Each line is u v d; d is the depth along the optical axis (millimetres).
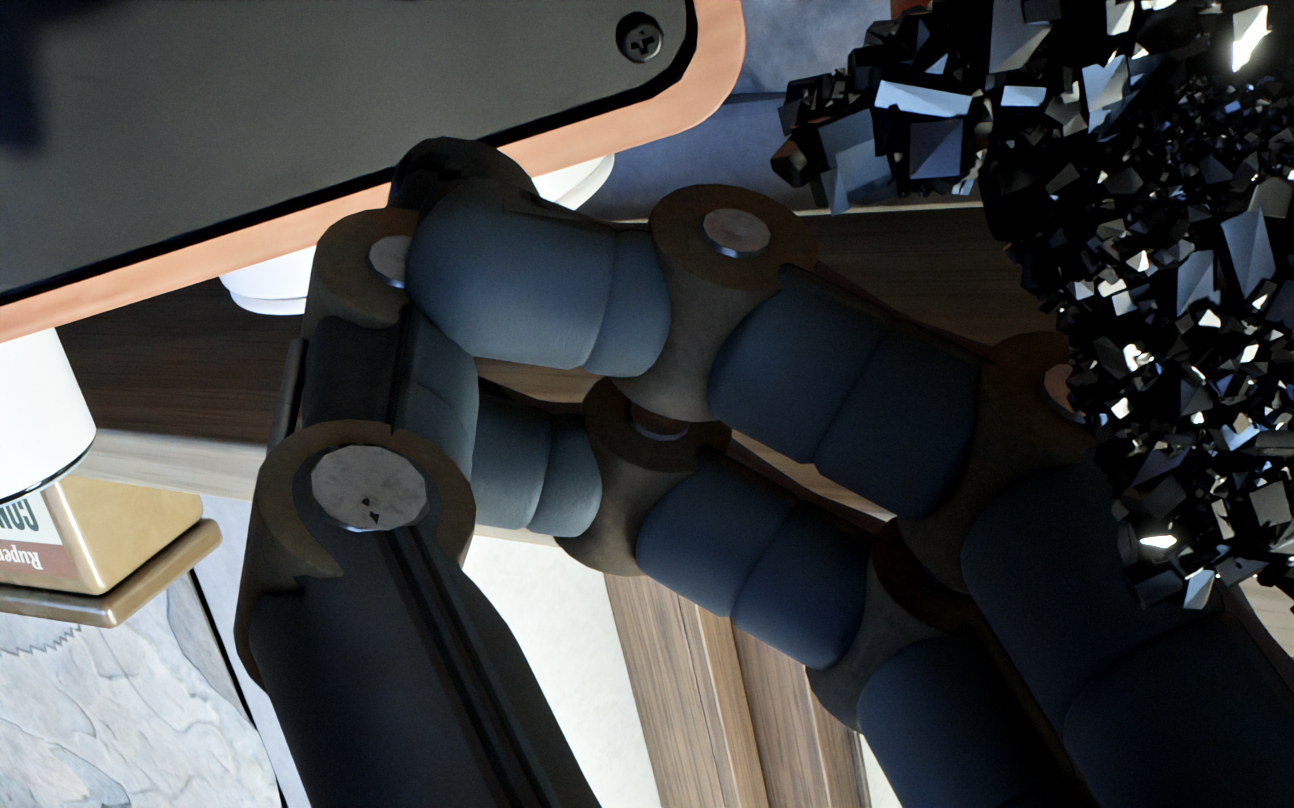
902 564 137
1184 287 79
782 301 126
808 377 126
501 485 146
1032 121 82
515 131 206
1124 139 80
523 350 134
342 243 139
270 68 208
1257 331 79
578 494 146
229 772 1059
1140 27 75
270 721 983
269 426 508
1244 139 75
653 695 949
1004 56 79
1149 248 79
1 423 392
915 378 123
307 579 119
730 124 513
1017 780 126
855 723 145
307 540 119
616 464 143
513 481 146
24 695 1252
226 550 904
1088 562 114
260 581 124
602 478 145
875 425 125
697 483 142
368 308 135
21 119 218
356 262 138
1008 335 381
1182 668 108
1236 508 92
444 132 208
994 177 84
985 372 122
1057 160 83
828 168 85
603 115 201
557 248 129
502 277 129
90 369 629
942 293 413
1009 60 79
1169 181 78
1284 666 110
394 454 123
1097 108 79
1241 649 108
